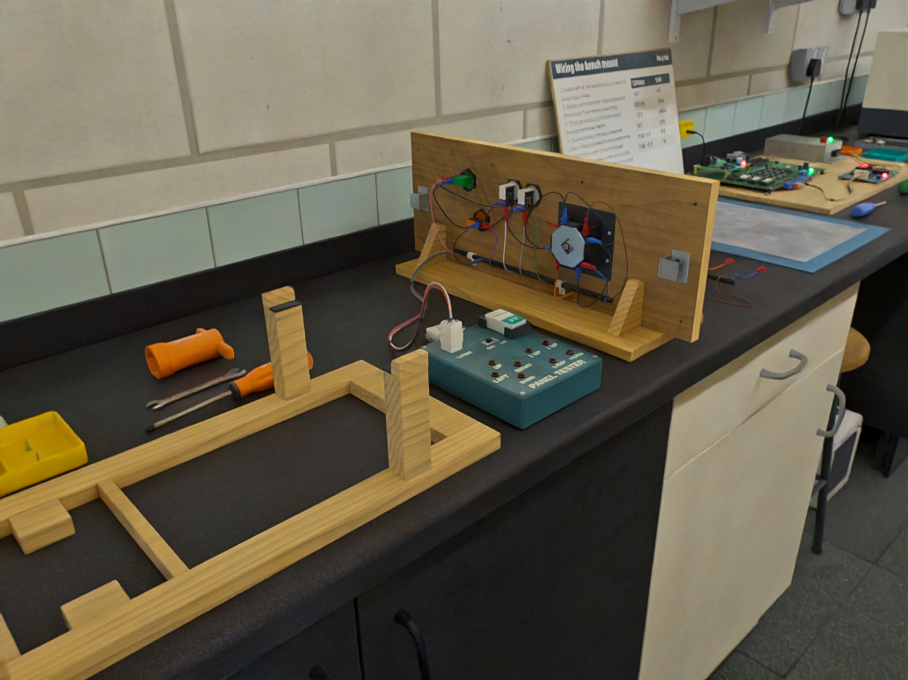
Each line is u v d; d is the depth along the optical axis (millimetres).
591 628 978
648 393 847
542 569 841
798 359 1164
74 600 536
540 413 779
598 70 1518
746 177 1648
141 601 534
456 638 762
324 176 1166
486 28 1301
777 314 1042
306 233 1165
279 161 1105
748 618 1461
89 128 914
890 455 2160
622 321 938
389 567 622
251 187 1086
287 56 1062
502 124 1399
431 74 1249
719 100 1909
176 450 715
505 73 1365
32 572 589
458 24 1256
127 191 967
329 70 1115
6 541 623
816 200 1543
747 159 1856
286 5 1038
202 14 963
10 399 848
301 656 611
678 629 1207
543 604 868
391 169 1244
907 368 2052
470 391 810
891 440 2191
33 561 600
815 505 2044
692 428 1006
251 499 670
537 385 773
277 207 1116
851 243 1310
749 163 1736
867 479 2190
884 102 2207
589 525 887
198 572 560
